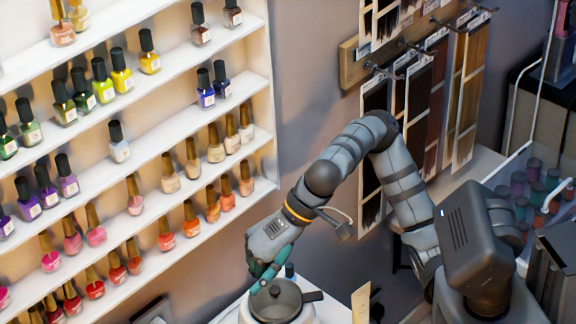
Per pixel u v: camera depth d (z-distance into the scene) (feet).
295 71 5.999
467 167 8.397
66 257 4.999
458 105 7.492
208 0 5.033
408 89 6.698
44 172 4.538
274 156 5.852
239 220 6.280
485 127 8.677
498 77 8.397
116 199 5.192
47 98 4.491
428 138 7.557
